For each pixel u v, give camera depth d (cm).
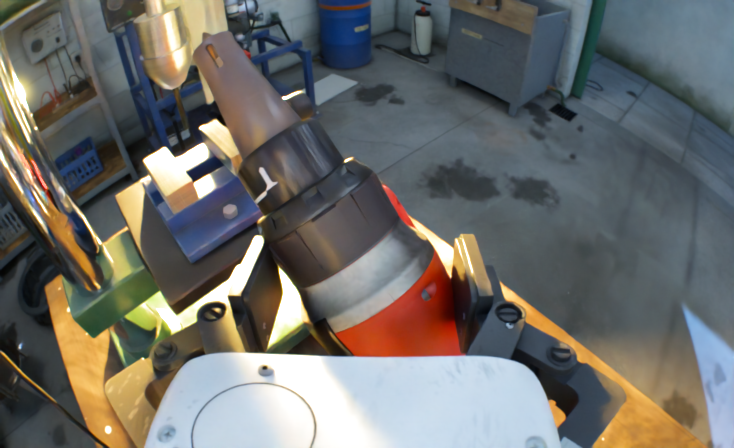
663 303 148.8
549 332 51.4
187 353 11.2
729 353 125.8
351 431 7.5
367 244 14.9
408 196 193.0
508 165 210.2
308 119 15.4
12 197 21.0
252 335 13.5
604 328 143.0
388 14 328.2
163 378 10.7
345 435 7.4
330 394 8.5
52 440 101.8
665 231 178.8
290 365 9.5
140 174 208.0
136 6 121.0
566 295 154.7
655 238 175.5
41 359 125.5
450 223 181.5
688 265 162.8
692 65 266.8
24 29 124.2
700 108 283.8
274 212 14.7
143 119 205.3
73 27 150.6
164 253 35.2
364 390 8.6
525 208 188.4
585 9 206.6
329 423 7.7
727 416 105.2
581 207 189.6
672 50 276.9
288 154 14.5
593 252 169.8
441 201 190.9
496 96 261.9
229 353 9.8
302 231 14.4
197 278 33.4
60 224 25.7
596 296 153.7
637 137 239.8
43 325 137.4
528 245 172.9
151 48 25.3
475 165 209.4
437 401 8.3
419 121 236.7
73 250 27.8
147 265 34.2
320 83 268.2
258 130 14.7
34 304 140.8
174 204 33.3
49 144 178.5
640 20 286.9
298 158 14.6
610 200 193.8
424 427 7.6
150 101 155.3
